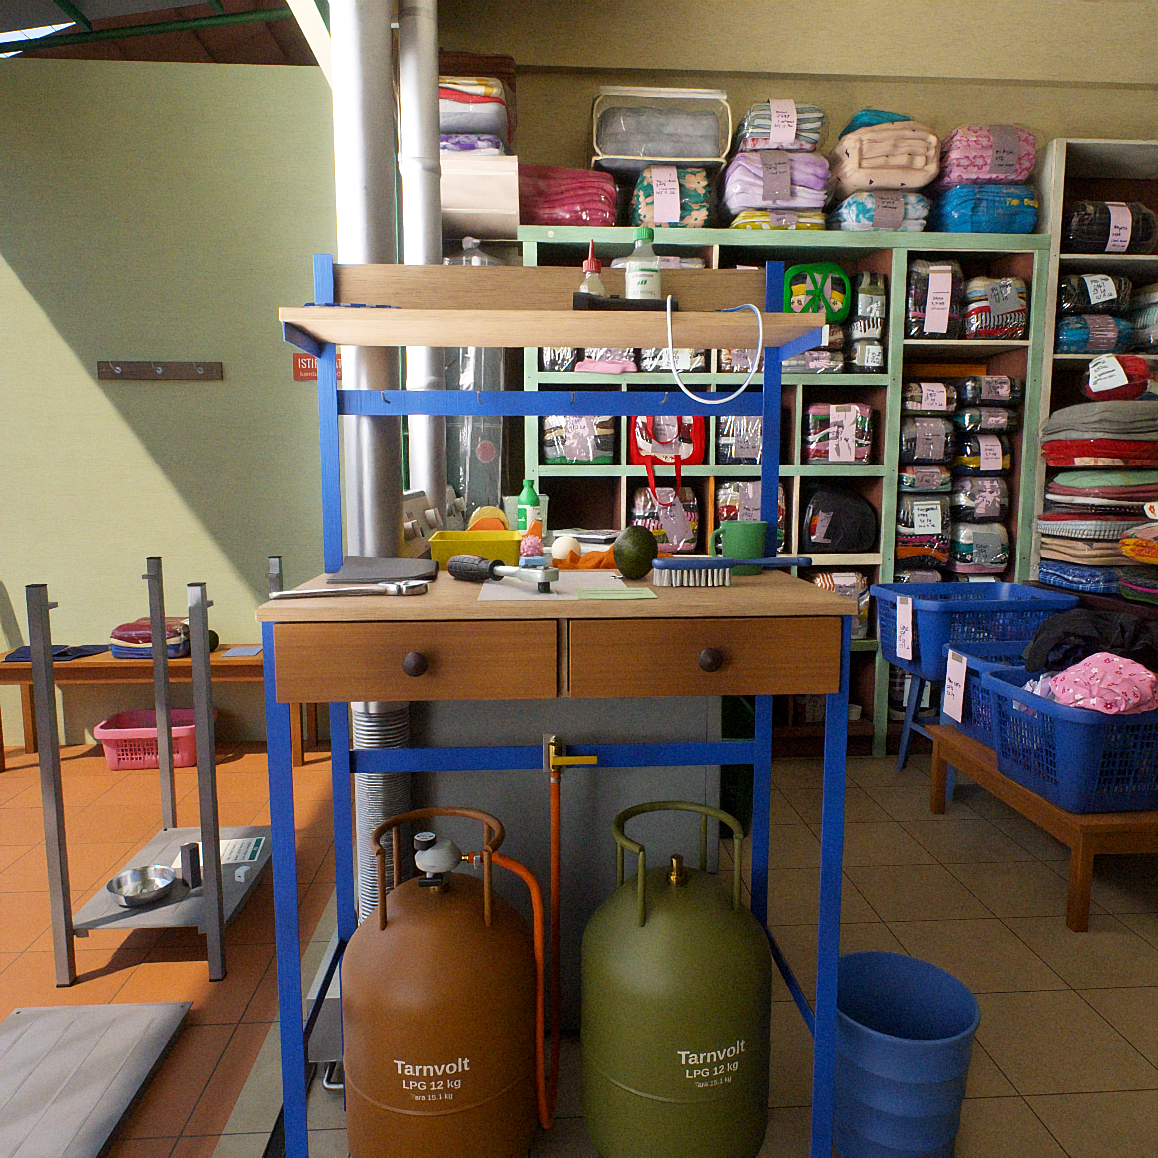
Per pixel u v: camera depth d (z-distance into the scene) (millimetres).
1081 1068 1619
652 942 1237
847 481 3590
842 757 1132
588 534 2571
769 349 1400
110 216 3303
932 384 3230
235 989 1866
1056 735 2099
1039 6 3372
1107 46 3407
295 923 1111
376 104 1374
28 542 3427
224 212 3327
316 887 2323
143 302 3347
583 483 3521
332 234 3362
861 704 3483
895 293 3152
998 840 2614
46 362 3351
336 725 1428
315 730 3485
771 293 1389
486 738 1611
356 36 1351
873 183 3101
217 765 3283
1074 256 3179
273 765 1085
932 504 3258
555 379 3111
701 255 3319
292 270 3369
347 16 1349
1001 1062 1635
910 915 2175
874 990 1516
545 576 1149
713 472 3188
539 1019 1305
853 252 3342
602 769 1633
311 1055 1537
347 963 1256
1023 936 2076
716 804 1656
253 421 3427
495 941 1249
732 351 3150
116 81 3247
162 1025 1703
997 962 1967
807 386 3470
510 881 1648
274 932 2097
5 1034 1676
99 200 3293
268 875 2392
